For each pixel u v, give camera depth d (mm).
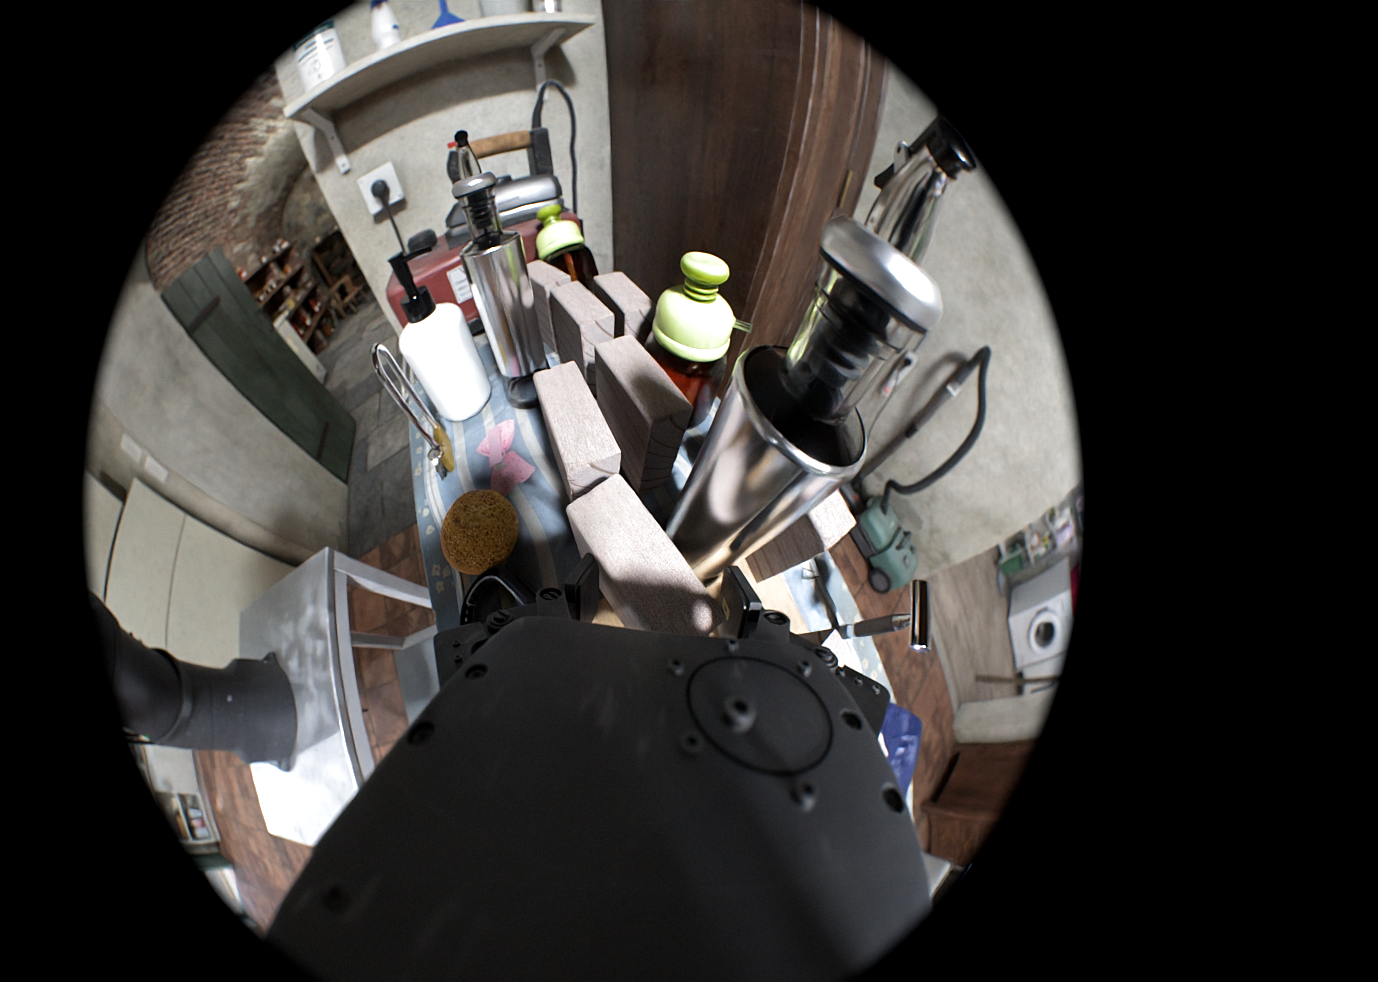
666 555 125
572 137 269
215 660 336
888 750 110
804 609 186
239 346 582
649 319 228
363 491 1379
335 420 1386
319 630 269
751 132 176
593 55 204
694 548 141
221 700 111
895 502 867
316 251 2088
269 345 793
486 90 229
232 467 560
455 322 212
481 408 294
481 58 159
